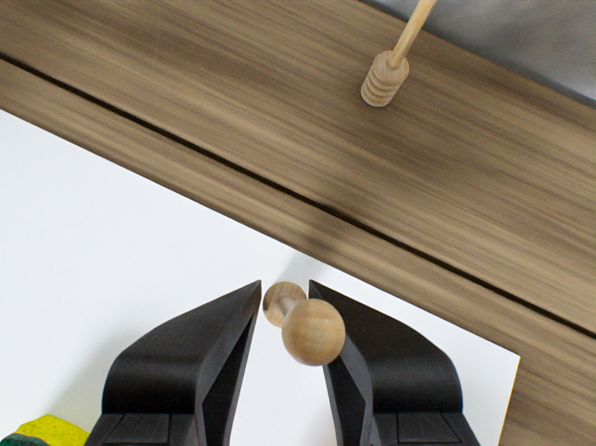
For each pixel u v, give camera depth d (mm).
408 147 190
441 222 181
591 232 188
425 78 202
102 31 189
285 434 149
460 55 208
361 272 171
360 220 178
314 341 54
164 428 62
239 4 202
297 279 165
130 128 178
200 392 67
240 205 173
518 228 184
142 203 167
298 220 174
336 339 55
